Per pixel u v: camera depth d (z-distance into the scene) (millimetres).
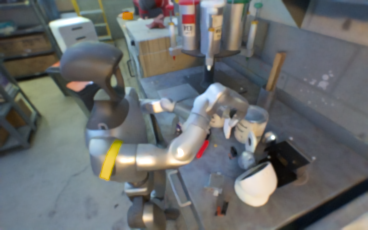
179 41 938
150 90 1049
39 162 1740
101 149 384
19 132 1946
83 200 1429
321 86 718
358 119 629
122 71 3264
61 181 1570
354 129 650
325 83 700
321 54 685
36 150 1863
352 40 585
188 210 1113
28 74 3106
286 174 589
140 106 762
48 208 1391
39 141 1963
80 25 2709
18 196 1478
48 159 1764
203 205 528
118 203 1399
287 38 799
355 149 645
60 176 1609
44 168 1683
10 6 2538
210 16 677
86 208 1379
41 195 1477
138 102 727
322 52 679
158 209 736
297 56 778
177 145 423
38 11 2887
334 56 646
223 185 573
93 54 360
